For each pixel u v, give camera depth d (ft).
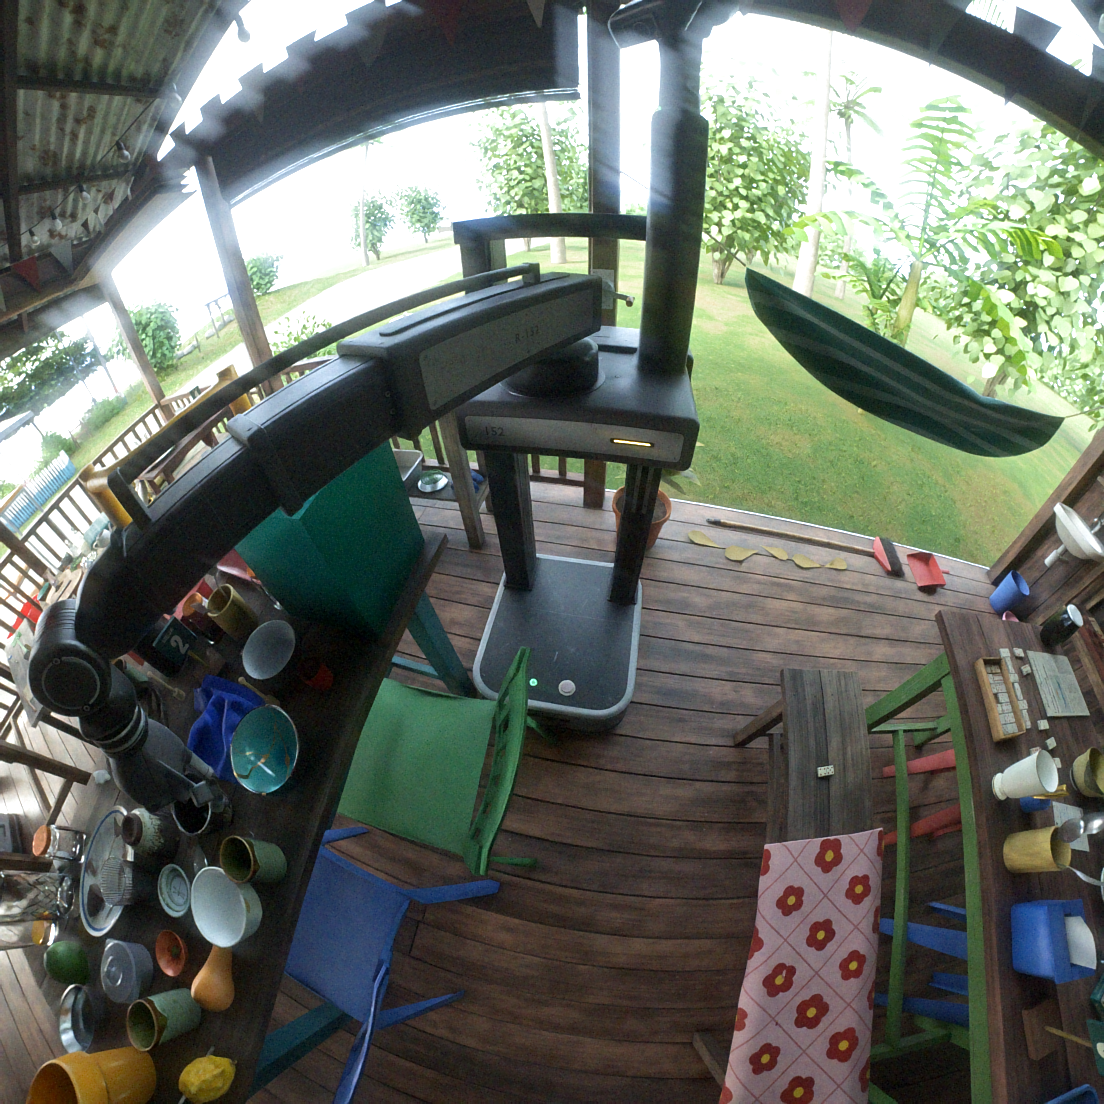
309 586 1.774
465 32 1.377
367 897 1.799
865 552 5.527
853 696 2.632
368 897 1.799
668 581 5.329
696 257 1.377
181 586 0.640
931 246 4.958
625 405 1.620
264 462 0.727
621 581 3.918
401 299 0.943
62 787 1.941
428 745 2.657
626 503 3.136
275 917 0.975
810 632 4.657
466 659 4.621
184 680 1.792
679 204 1.186
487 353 1.188
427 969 2.170
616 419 1.612
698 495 6.504
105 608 0.444
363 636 2.105
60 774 1.961
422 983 2.045
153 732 0.631
